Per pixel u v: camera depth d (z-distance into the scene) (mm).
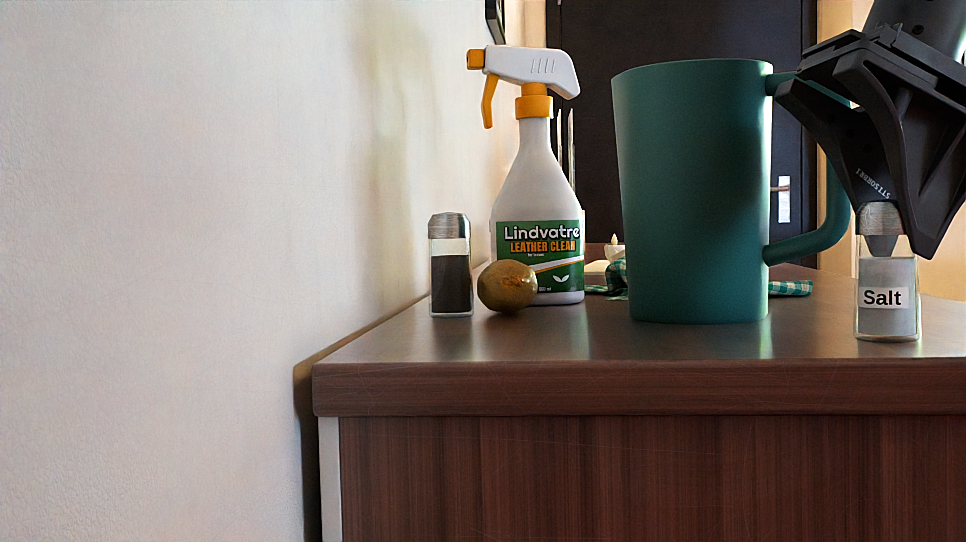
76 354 295
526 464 517
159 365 353
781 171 3637
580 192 3714
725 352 517
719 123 630
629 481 512
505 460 518
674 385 495
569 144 2190
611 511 514
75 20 299
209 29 410
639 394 497
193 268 387
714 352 518
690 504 510
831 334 579
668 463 510
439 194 1135
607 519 515
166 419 359
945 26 528
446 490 522
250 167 459
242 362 442
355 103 691
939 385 482
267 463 476
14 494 262
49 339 280
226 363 422
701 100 629
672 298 647
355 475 526
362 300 700
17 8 268
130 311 331
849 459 501
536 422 515
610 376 498
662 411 496
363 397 511
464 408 506
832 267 3493
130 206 333
